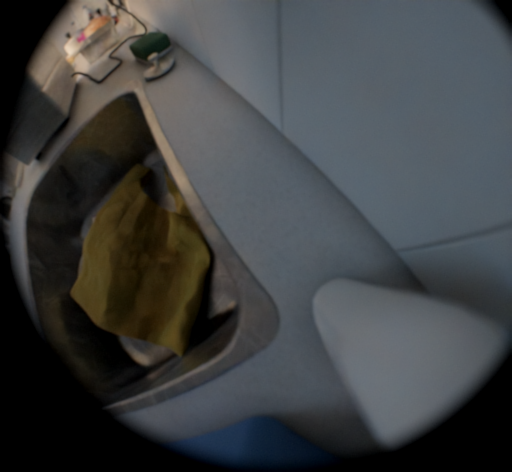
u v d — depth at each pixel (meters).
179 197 0.330
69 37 0.488
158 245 0.301
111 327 0.166
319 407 0.088
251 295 0.126
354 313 0.056
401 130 0.070
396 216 0.109
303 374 0.102
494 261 0.051
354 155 0.110
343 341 0.050
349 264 0.134
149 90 0.222
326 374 0.101
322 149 0.138
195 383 0.095
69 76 0.234
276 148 0.174
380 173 0.100
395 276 0.128
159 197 0.340
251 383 0.099
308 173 0.163
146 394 0.083
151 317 0.216
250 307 0.122
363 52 0.060
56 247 0.202
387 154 0.086
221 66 0.187
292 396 0.094
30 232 0.147
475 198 0.052
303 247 0.140
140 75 0.244
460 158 0.052
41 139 0.177
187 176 0.165
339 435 0.072
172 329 0.198
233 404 0.089
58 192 0.221
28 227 0.146
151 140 0.343
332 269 0.133
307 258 0.137
